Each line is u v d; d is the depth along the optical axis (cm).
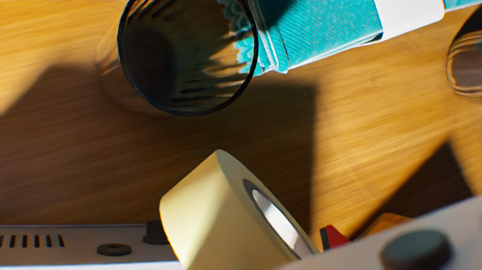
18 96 28.0
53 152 28.9
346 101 37.1
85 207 29.8
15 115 27.9
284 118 35.0
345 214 37.4
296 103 35.4
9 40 27.6
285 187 35.3
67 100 29.2
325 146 36.5
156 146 31.5
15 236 26.1
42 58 28.5
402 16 31.3
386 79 38.6
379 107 38.4
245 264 10.4
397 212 39.5
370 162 38.2
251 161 34.1
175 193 12.2
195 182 11.9
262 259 10.3
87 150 29.7
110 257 23.2
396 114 39.1
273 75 34.6
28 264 20.9
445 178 41.6
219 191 11.1
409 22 31.6
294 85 35.3
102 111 30.0
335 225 37.1
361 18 30.3
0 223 27.7
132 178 30.9
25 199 28.3
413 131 39.9
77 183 29.5
